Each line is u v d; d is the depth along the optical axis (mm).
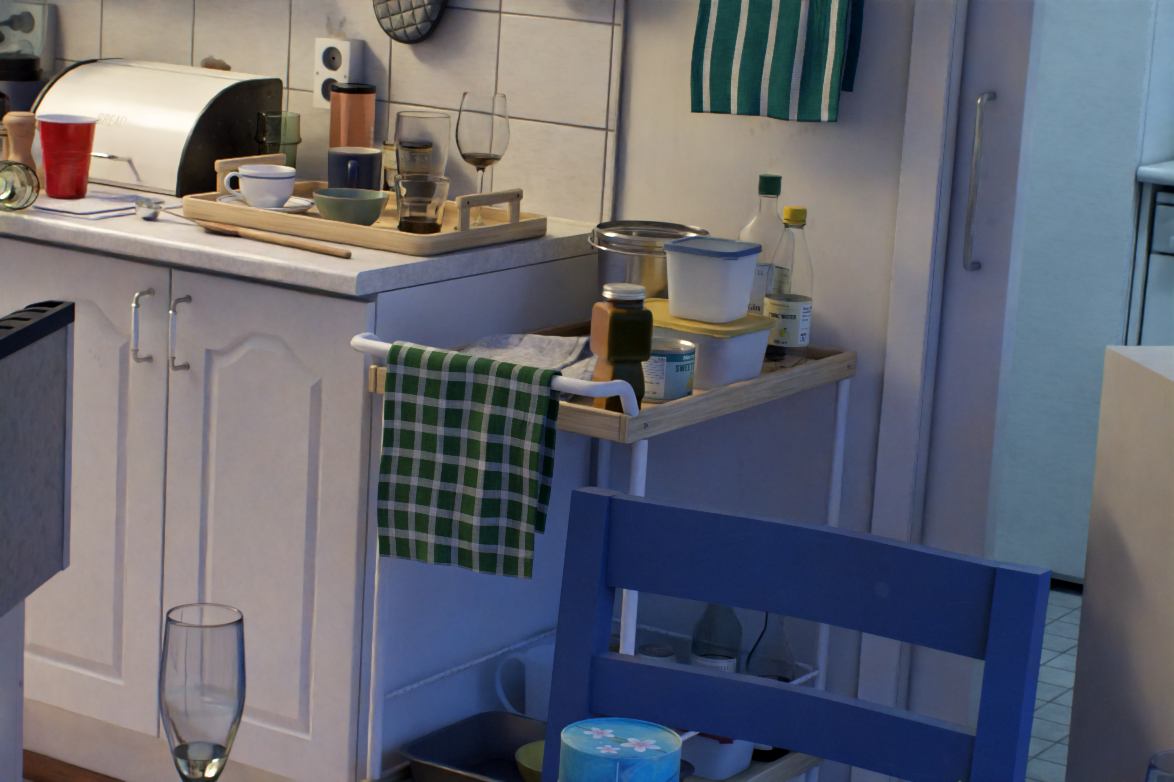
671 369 3438
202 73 4220
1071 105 5321
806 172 3815
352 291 3497
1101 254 5331
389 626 3685
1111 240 5315
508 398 3288
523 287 3833
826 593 2129
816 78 3721
